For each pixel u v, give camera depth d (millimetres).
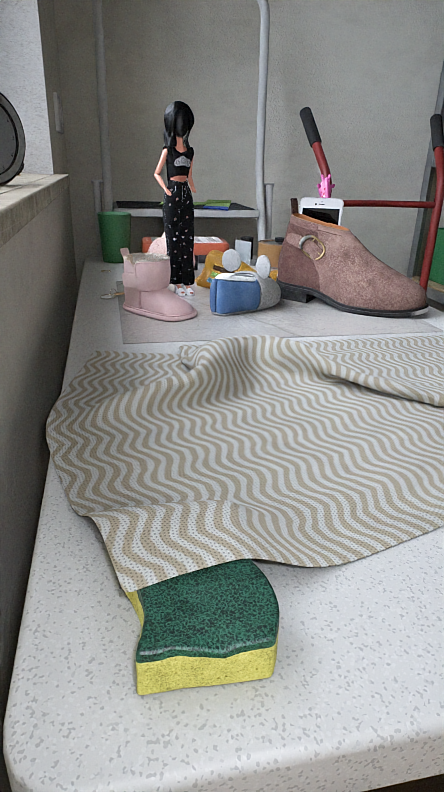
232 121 1571
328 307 873
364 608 285
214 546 286
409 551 328
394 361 633
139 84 1484
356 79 1594
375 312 825
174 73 1491
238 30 1480
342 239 838
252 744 217
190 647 228
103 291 936
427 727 227
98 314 800
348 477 401
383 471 405
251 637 234
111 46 1435
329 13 1509
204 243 1195
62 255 1190
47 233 914
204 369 507
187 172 846
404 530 345
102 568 307
